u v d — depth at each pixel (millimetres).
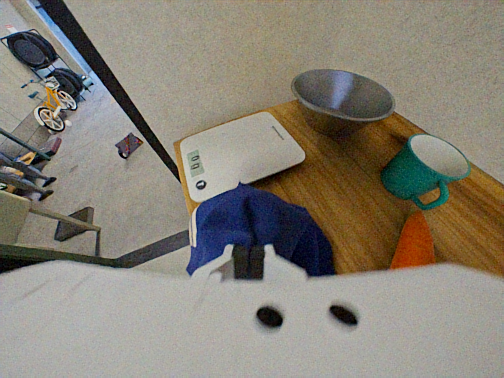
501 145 160
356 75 284
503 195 162
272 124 308
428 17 175
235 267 85
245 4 214
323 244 185
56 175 1617
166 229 1110
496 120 157
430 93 212
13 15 2095
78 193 1405
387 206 211
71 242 1111
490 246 159
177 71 258
